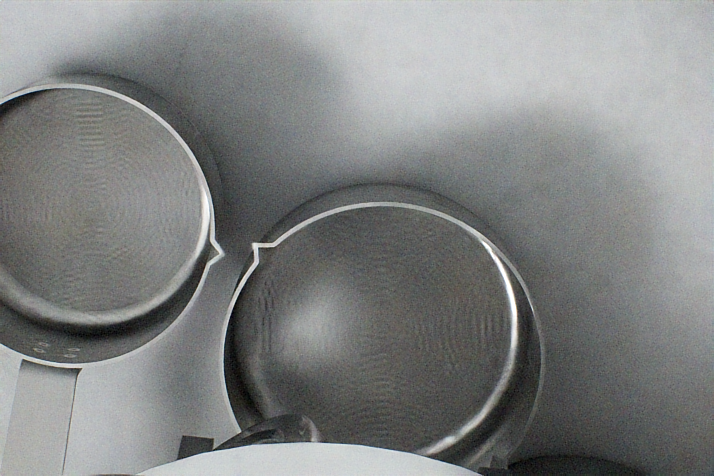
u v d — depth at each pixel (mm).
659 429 380
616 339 376
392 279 373
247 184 370
